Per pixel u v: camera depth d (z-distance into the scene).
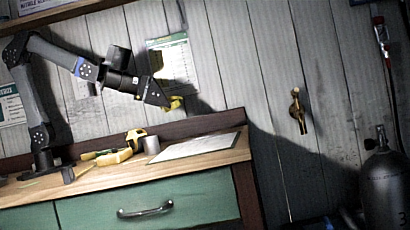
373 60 1.800
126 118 1.870
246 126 1.767
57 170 1.645
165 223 1.347
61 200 1.360
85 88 1.831
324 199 1.849
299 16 1.804
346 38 1.800
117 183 1.321
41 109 1.648
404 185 1.508
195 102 1.851
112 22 1.846
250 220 1.333
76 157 1.872
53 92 1.879
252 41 1.821
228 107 1.844
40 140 1.615
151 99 1.593
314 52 1.811
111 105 1.870
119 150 1.566
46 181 1.469
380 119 1.815
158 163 1.357
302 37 1.810
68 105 1.879
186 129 1.839
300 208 1.857
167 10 1.831
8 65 1.601
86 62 1.575
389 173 1.515
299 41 1.811
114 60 1.572
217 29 1.825
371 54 1.799
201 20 1.827
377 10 1.785
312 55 1.812
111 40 1.852
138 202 1.347
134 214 1.304
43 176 1.601
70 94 1.876
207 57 1.836
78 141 1.887
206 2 1.820
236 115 1.824
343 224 1.777
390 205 1.514
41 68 1.875
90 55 1.860
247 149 1.294
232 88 1.838
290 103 1.830
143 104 1.868
